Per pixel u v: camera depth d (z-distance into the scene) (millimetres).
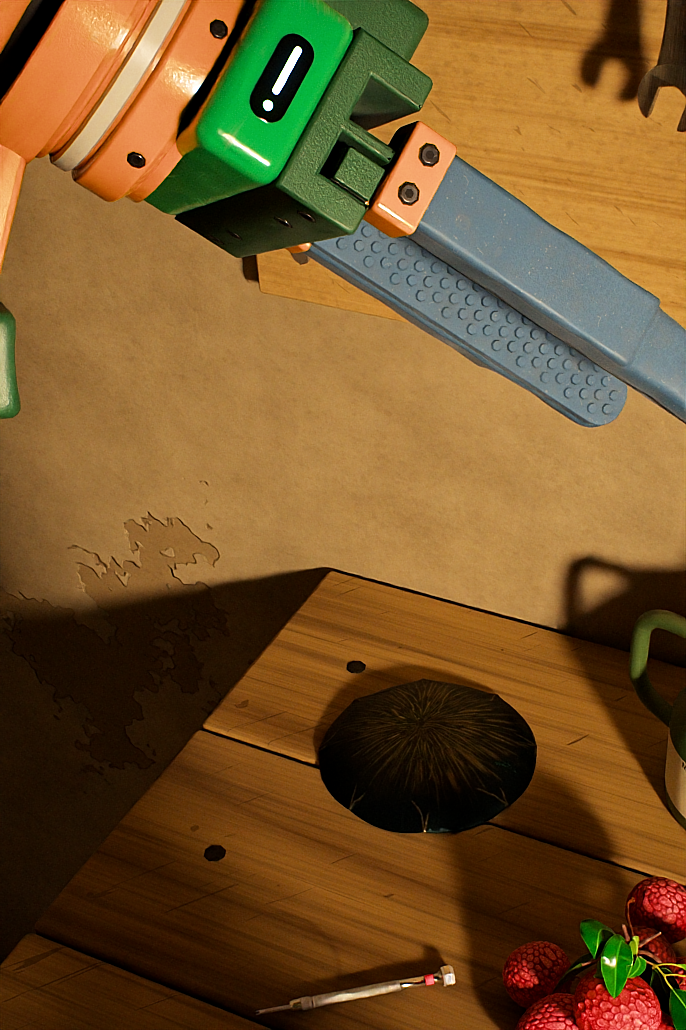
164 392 1009
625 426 867
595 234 782
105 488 1086
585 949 778
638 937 679
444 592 1000
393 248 412
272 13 327
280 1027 753
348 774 865
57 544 1143
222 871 827
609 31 720
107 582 1143
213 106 326
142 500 1076
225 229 389
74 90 327
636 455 875
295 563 1045
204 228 398
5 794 1370
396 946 784
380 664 950
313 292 881
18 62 336
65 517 1122
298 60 329
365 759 866
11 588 1198
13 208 350
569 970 709
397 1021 750
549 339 432
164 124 335
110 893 819
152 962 783
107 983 774
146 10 328
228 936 794
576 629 968
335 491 992
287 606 1072
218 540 1065
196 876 826
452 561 981
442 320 420
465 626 974
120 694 1213
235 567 1073
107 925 802
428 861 827
